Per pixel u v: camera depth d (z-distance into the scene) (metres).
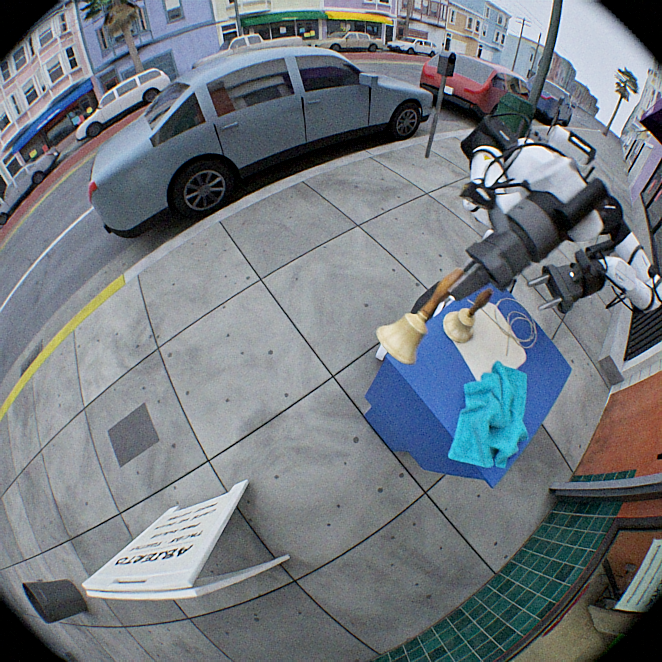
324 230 2.064
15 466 1.046
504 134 0.465
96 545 0.947
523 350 0.548
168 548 0.615
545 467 1.214
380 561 1.073
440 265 1.900
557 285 0.434
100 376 1.546
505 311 0.599
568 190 0.220
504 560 0.969
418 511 1.196
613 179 3.719
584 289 0.406
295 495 1.261
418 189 2.330
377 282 1.833
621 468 0.719
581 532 0.659
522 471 1.229
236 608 0.901
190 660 0.560
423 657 0.549
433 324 0.587
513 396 0.455
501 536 1.056
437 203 2.237
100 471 1.231
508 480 1.217
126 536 1.043
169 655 0.537
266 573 1.040
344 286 1.822
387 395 0.739
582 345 1.574
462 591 0.912
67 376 1.535
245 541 1.129
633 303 0.373
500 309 0.602
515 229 0.283
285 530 1.169
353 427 1.423
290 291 1.813
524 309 0.602
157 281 1.906
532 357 0.542
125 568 0.458
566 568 0.532
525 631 0.342
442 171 2.519
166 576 0.421
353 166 2.510
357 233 2.044
